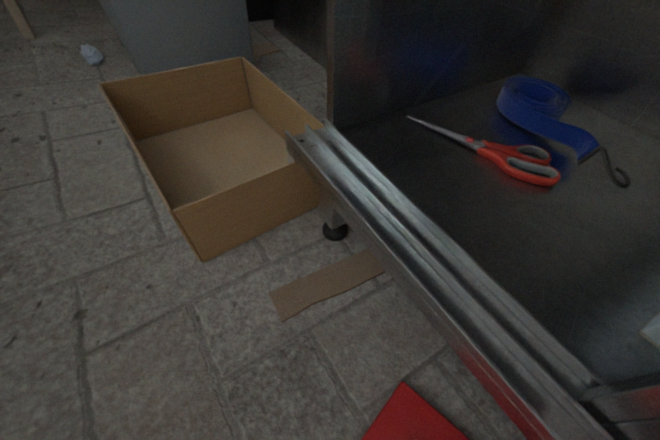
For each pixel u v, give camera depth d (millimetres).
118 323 387
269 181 423
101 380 347
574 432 202
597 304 265
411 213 316
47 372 349
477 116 453
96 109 673
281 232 500
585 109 494
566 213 335
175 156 591
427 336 409
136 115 581
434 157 380
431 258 270
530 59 542
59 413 326
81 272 428
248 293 427
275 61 899
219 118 684
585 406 205
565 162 396
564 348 225
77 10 995
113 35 911
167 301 410
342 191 328
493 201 338
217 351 375
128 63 815
